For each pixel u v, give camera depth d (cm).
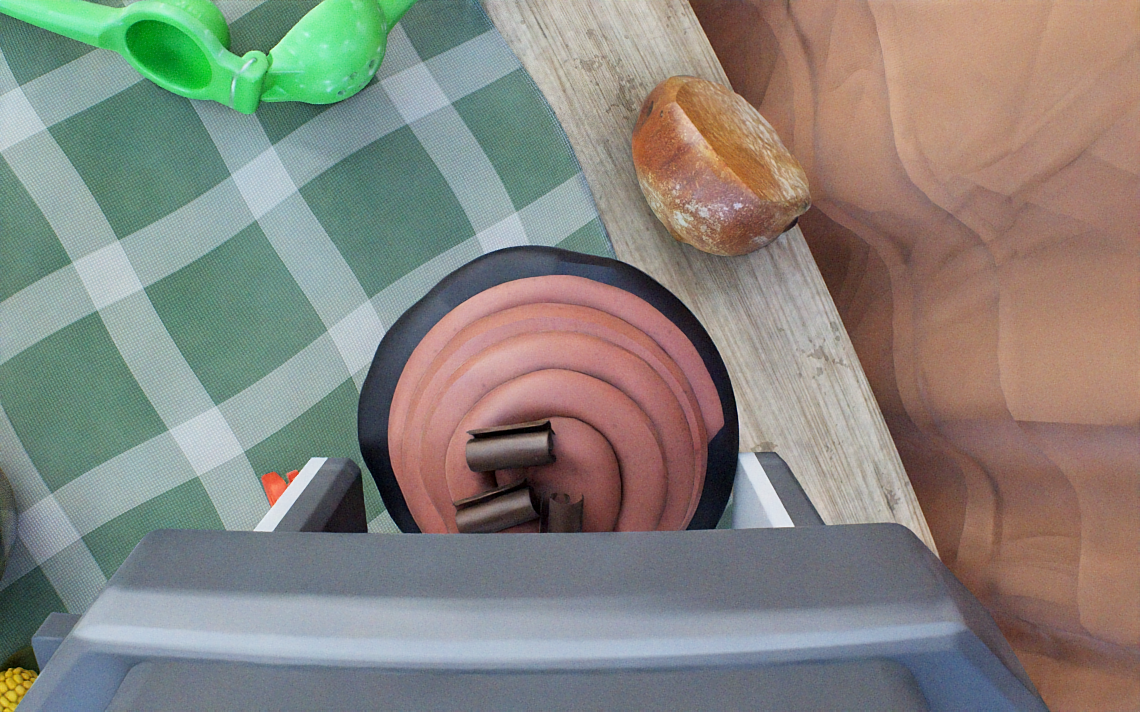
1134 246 47.3
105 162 44.5
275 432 48.1
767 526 14.9
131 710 8.6
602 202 55.1
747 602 10.1
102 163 44.5
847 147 57.8
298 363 48.5
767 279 59.4
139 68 44.1
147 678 9.1
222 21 42.6
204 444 46.7
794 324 60.2
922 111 51.6
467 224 52.0
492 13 52.5
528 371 15.5
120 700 8.8
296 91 44.7
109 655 9.4
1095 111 41.6
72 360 44.0
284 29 48.0
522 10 53.2
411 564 10.9
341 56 43.5
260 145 47.6
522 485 15.1
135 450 45.3
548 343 15.6
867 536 11.3
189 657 9.4
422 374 16.8
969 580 68.9
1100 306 50.0
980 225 55.1
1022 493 64.6
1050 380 53.1
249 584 10.5
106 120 44.5
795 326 60.2
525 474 15.0
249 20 47.2
